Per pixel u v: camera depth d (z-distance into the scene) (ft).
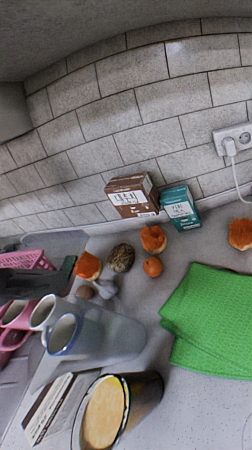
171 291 0.744
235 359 0.285
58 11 0.233
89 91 0.853
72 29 0.414
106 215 1.150
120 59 0.919
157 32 0.988
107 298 0.459
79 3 0.286
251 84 1.478
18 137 0.457
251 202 1.625
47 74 0.562
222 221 1.500
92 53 0.772
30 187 0.570
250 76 1.449
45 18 0.206
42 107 0.598
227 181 1.691
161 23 0.975
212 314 0.584
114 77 0.938
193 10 0.914
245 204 1.712
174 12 0.860
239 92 1.452
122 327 0.325
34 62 0.374
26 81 0.433
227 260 1.074
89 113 0.898
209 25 1.146
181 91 1.229
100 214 1.111
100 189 1.078
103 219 1.136
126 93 1.025
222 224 1.462
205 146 1.466
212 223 1.478
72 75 0.722
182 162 1.410
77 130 0.863
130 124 1.107
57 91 0.668
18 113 0.392
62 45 0.473
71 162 0.871
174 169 1.393
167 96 1.189
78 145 0.892
